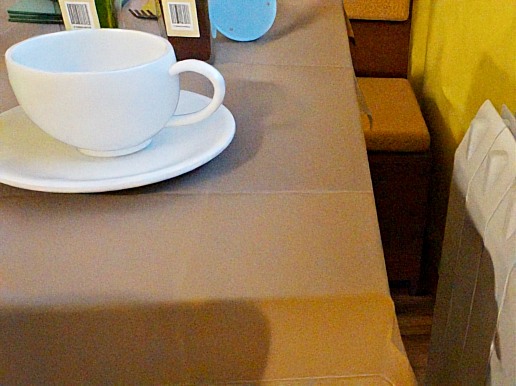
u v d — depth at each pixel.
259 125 0.444
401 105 1.272
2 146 0.355
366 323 0.294
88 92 0.317
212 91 0.495
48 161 0.354
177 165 0.343
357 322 0.293
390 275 1.369
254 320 0.283
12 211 0.324
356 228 0.336
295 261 0.306
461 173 0.664
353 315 0.290
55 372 0.282
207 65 0.353
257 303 0.279
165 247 0.307
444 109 1.304
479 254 0.594
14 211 0.324
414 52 1.520
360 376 0.312
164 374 0.292
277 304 0.281
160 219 0.329
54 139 0.378
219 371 0.297
